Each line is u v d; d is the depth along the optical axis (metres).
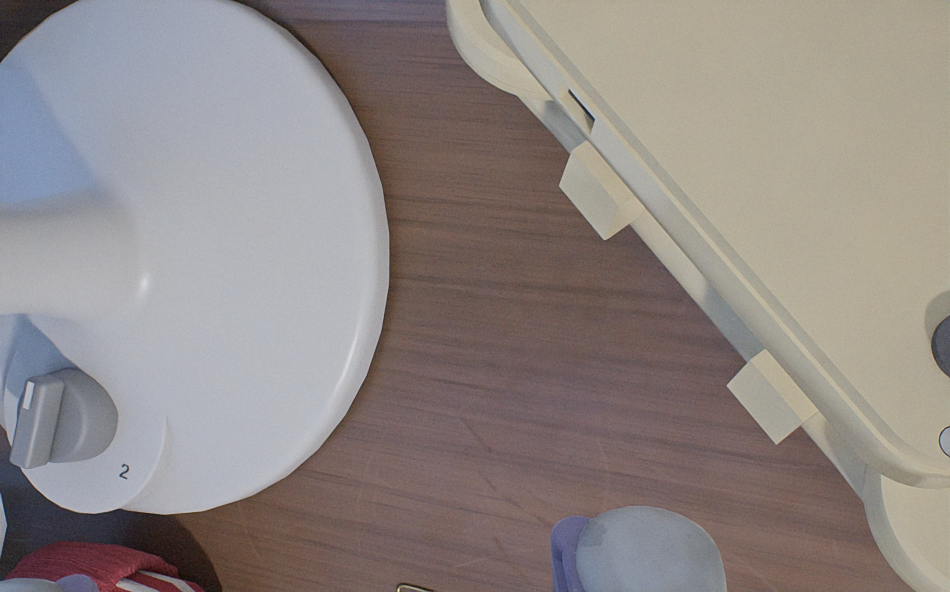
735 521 0.391
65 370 0.448
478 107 0.418
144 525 0.483
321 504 0.451
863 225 0.253
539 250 0.412
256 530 0.462
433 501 0.433
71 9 0.464
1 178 0.466
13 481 0.507
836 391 0.247
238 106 0.429
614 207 0.350
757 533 0.389
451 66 0.421
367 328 0.426
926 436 0.240
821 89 0.262
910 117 0.261
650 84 0.261
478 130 0.419
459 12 0.358
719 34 0.266
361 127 0.436
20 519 0.507
